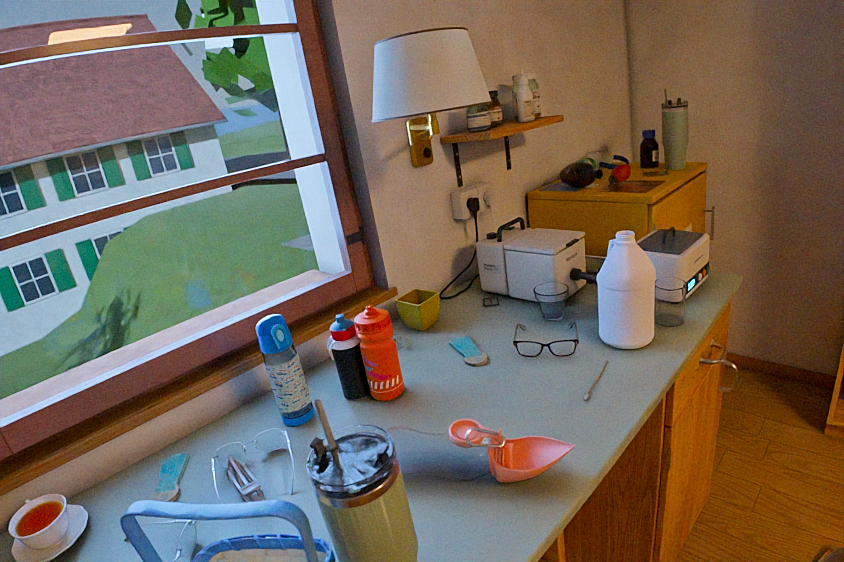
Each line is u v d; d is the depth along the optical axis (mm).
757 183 1978
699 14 1892
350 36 1123
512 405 896
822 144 1745
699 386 1151
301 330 1154
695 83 2012
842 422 1675
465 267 1549
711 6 1847
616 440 763
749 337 2230
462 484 730
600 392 889
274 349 883
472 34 1416
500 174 1608
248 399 1075
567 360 1010
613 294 973
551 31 1704
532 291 1279
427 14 1281
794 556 1325
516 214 1707
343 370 966
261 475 817
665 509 1119
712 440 1392
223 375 1012
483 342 1140
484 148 1530
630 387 887
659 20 2015
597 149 2068
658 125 2196
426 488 734
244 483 769
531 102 1403
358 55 1148
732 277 1248
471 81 812
